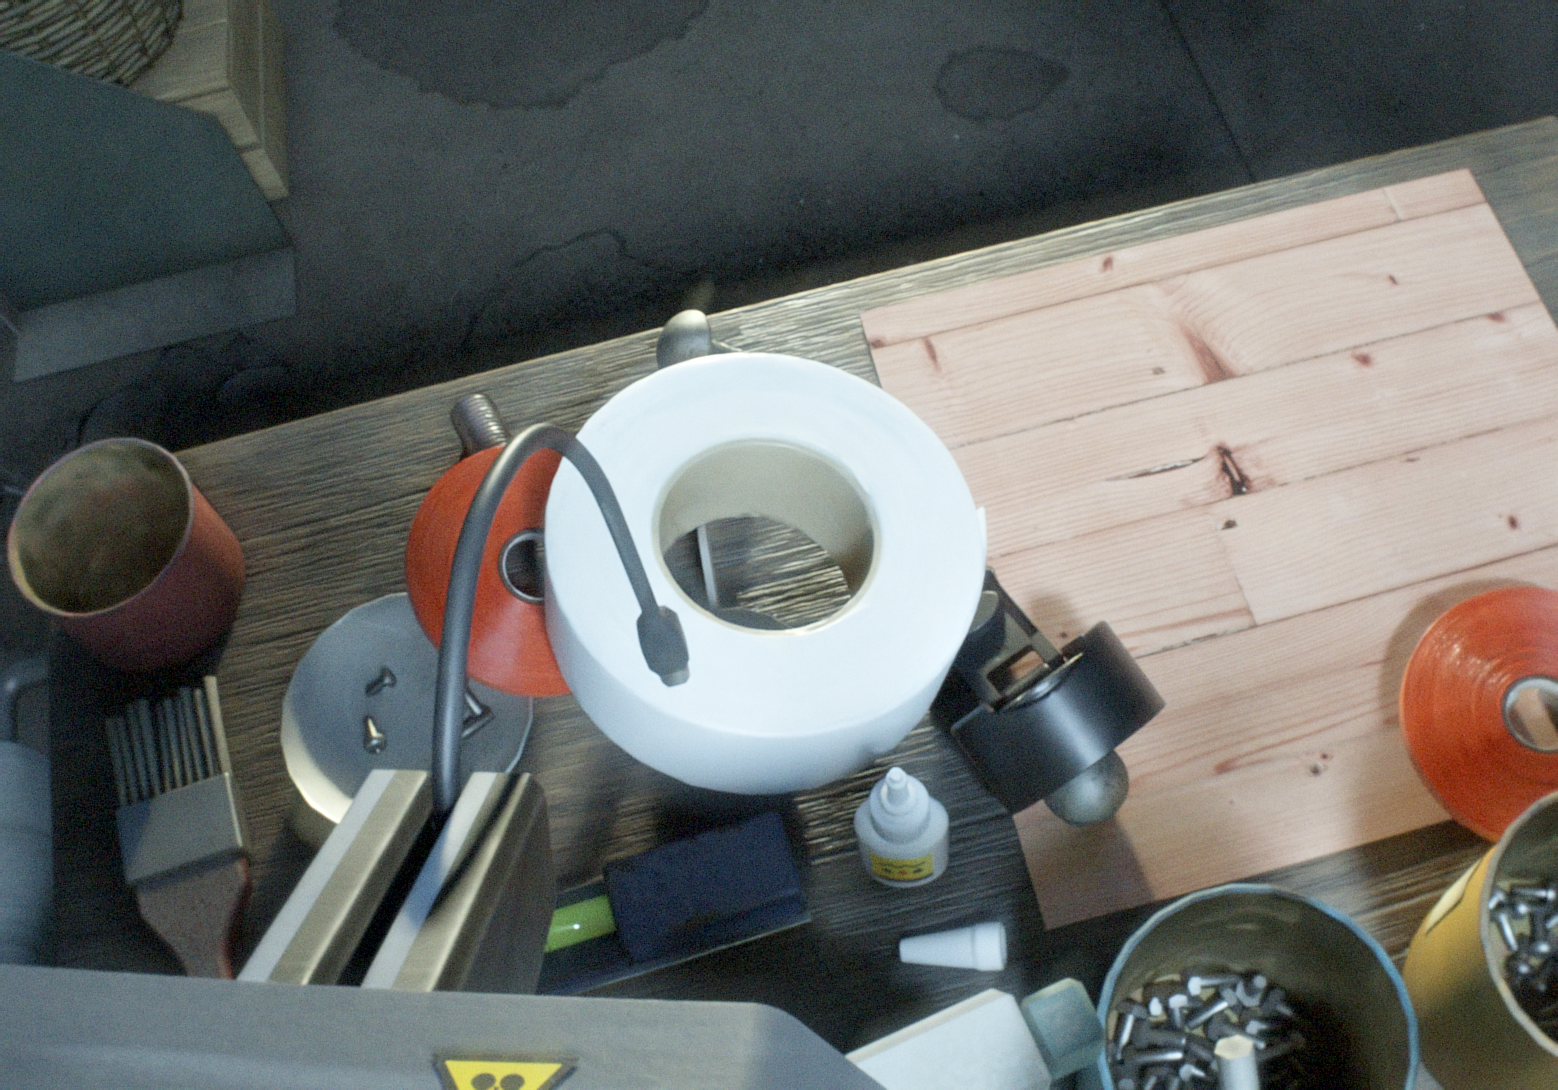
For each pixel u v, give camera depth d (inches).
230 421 65.54
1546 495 25.24
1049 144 69.44
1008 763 22.11
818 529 25.24
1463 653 23.27
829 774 23.07
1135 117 69.59
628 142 72.28
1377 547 25.20
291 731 25.49
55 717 26.72
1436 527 25.23
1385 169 28.62
